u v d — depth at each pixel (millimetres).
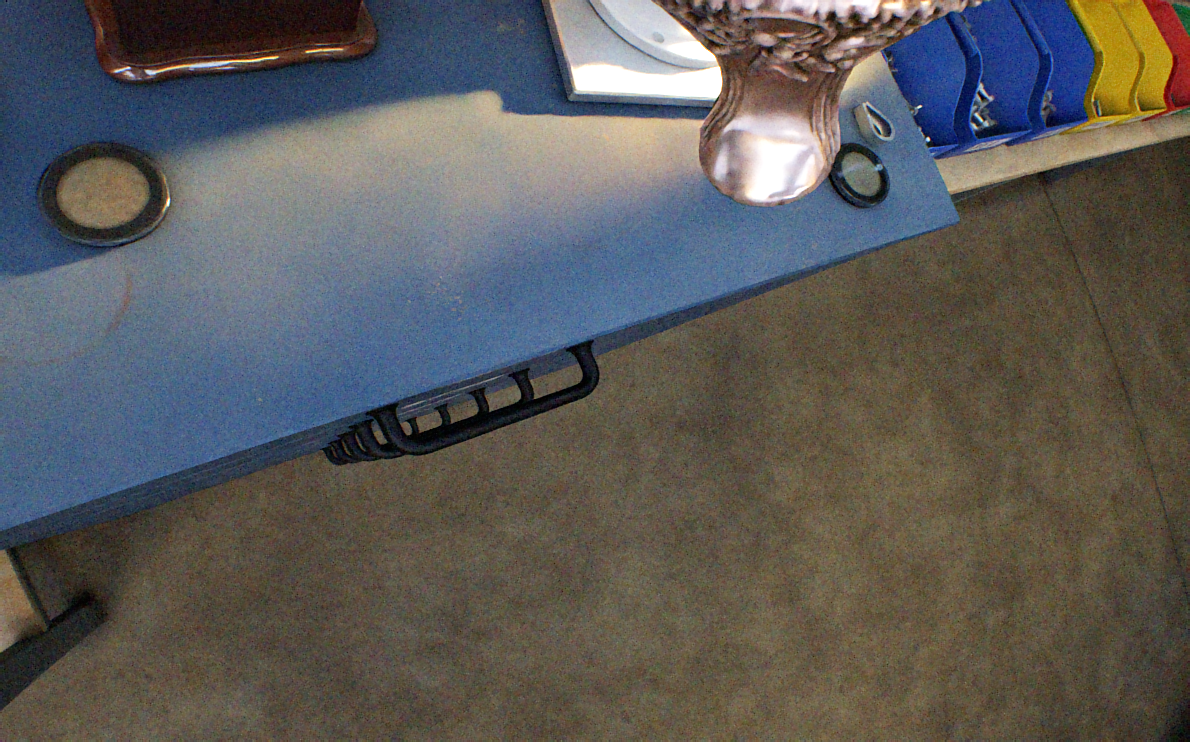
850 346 1706
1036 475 1955
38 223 259
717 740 1369
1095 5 982
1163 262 2584
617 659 1308
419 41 345
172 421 271
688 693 1359
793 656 1482
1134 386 2301
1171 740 2149
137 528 1008
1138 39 1079
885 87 502
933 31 734
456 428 384
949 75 741
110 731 935
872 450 1680
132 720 952
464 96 351
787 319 1632
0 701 554
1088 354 2190
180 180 286
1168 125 1235
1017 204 2151
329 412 298
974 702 1705
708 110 420
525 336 343
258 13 280
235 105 301
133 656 972
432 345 322
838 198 456
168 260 279
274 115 308
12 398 246
